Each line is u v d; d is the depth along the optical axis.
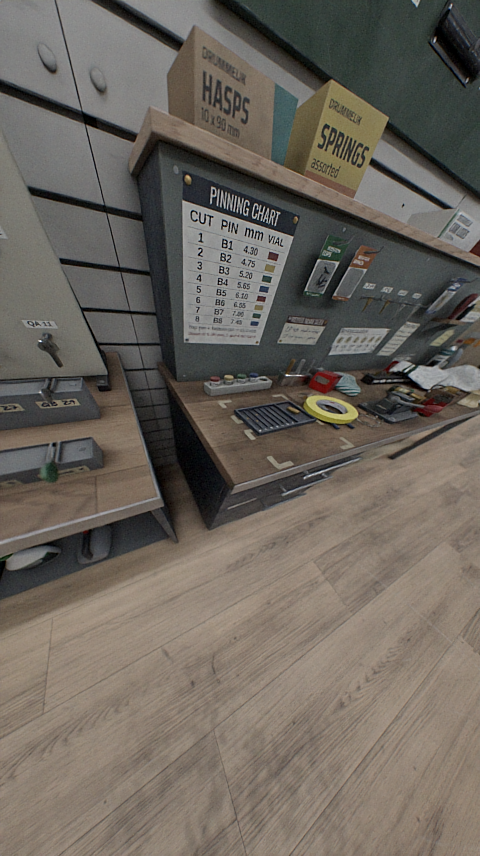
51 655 0.599
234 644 0.664
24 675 0.565
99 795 0.451
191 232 0.303
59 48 0.244
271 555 0.897
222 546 0.902
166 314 0.427
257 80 0.236
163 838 0.425
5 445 0.254
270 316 0.473
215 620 0.704
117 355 0.546
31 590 0.708
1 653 0.591
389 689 0.628
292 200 0.316
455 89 0.382
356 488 1.276
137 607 0.706
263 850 0.427
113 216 0.366
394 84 0.350
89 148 0.303
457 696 0.633
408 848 0.447
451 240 0.508
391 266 0.482
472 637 0.754
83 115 0.287
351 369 0.809
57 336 0.320
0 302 0.266
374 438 0.434
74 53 0.249
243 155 0.256
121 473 0.241
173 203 0.274
